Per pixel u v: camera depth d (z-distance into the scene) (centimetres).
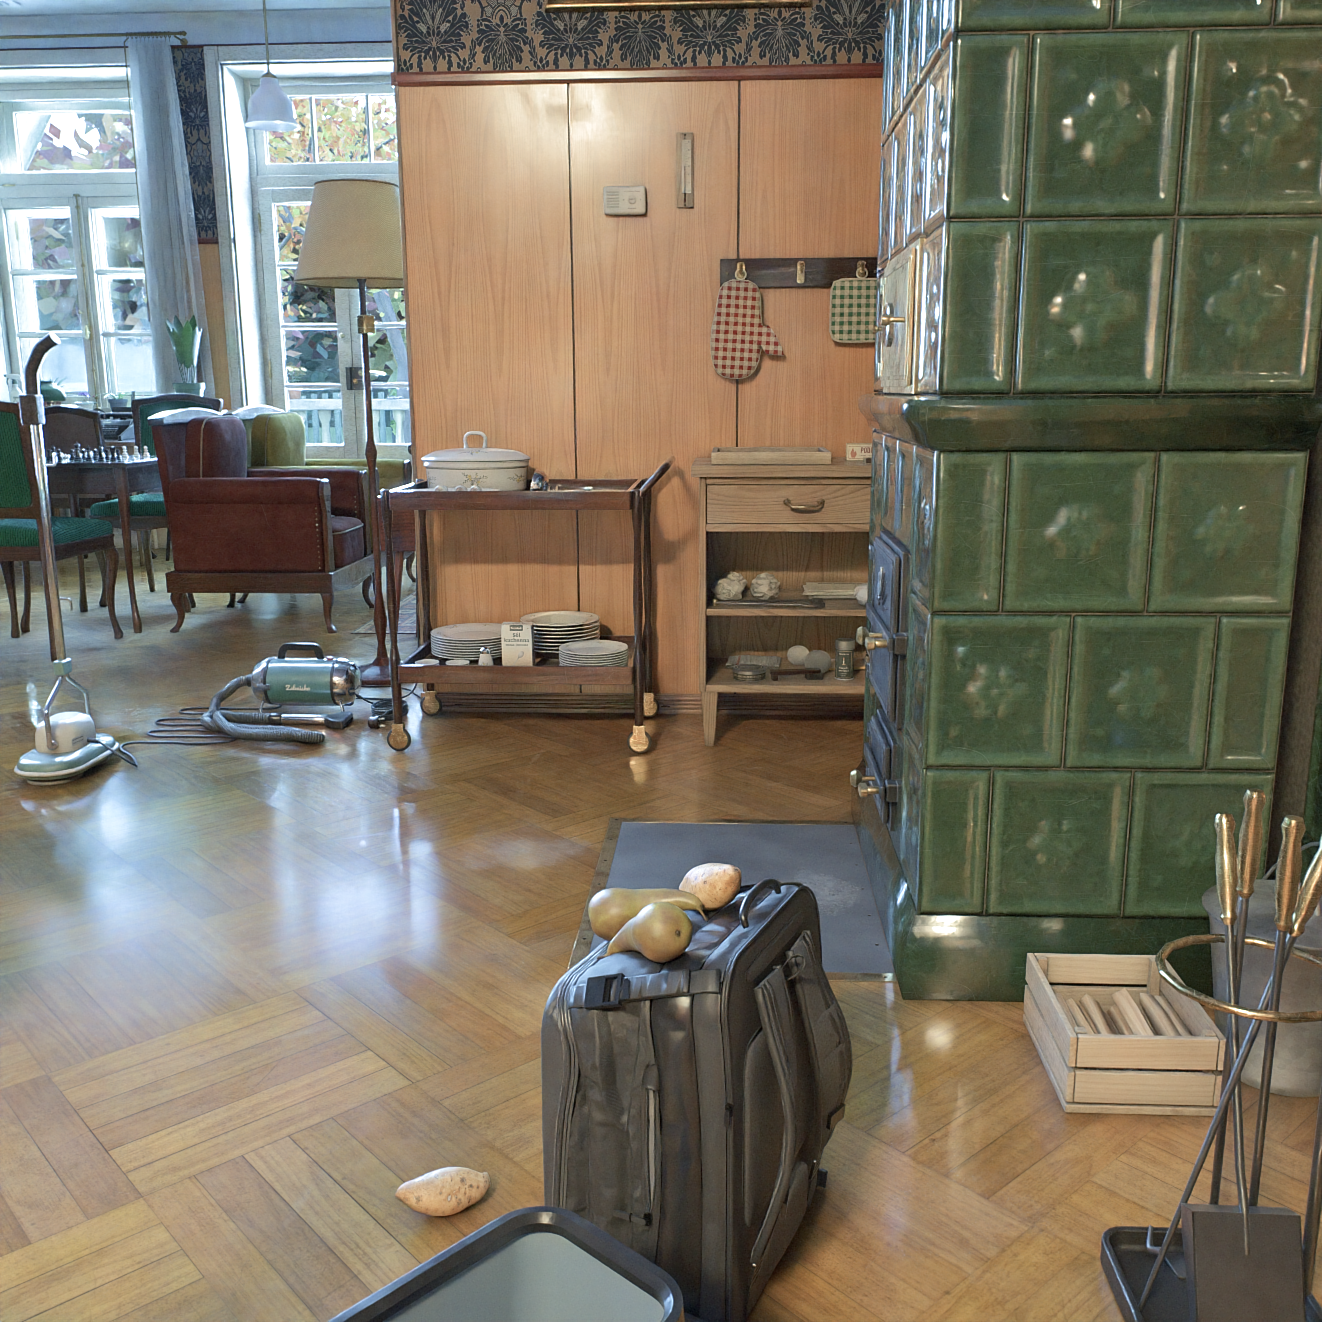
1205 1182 158.1
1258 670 193.2
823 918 236.6
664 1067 126.6
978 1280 141.0
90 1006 204.8
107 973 216.3
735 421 367.7
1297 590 217.5
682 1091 126.5
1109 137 177.7
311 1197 156.2
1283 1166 161.2
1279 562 189.4
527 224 359.1
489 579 381.9
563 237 359.3
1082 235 180.8
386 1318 97.1
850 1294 139.0
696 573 378.0
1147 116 177.2
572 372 367.3
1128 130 177.3
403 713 384.0
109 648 487.0
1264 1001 130.2
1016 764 198.0
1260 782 196.4
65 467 501.7
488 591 382.8
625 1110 131.9
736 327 356.6
